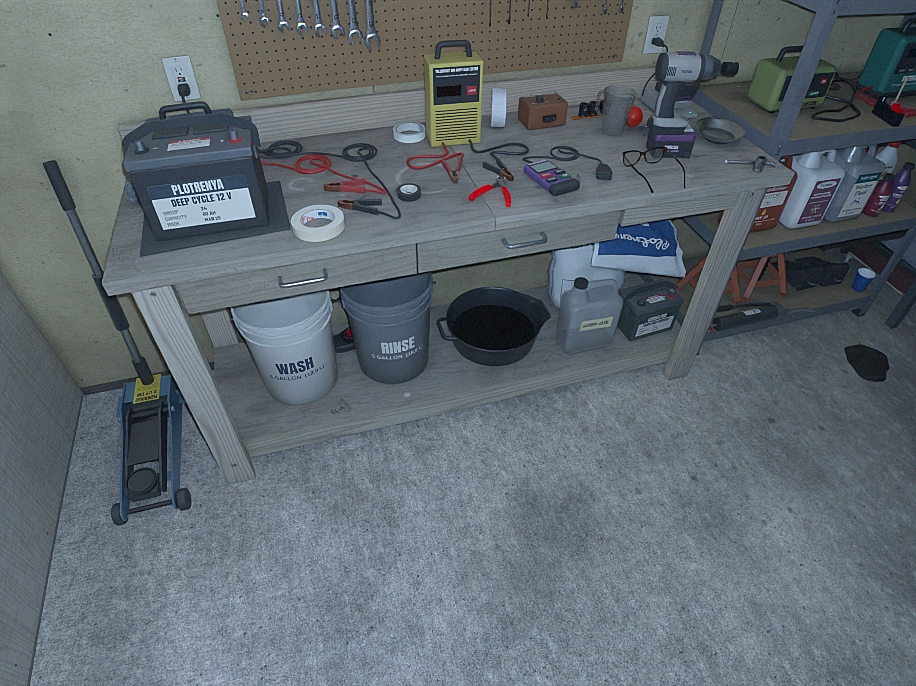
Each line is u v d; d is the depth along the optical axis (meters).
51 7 1.330
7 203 1.603
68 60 1.416
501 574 1.692
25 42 1.361
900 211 2.183
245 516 1.814
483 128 1.766
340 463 1.960
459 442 2.027
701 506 1.854
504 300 2.243
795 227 2.061
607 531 1.792
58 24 1.358
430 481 1.914
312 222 1.387
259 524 1.796
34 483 1.686
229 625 1.577
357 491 1.884
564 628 1.583
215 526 1.788
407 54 1.634
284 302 1.942
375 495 1.875
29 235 1.685
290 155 1.610
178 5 1.409
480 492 1.887
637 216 1.606
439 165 1.594
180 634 1.556
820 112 1.842
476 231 1.421
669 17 1.804
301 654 1.527
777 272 2.427
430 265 1.513
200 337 2.129
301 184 1.515
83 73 1.446
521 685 1.480
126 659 1.506
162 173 1.214
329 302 1.787
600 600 1.639
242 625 1.578
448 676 1.494
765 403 2.164
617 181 1.543
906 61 1.869
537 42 1.718
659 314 2.114
